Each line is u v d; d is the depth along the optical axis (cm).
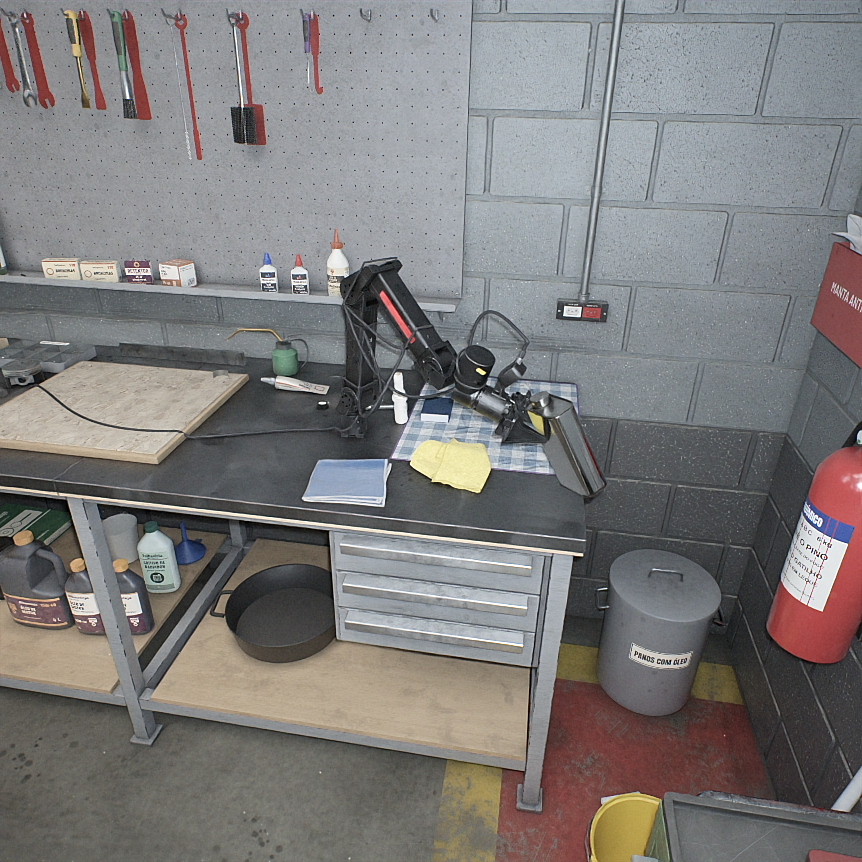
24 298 204.9
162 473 138.9
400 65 155.9
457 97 157.0
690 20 144.5
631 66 150.0
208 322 198.3
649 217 163.9
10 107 176.0
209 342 201.0
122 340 205.8
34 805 163.3
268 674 177.5
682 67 148.5
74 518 145.3
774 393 179.0
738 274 166.7
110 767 172.8
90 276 185.4
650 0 143.7
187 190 178.3
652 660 180.1
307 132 166.3
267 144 169.3
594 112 155.7
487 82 156.2
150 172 177.7
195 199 179.1
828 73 144.4
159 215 182.9
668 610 174.1
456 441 151.0
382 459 142.5
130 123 172.6
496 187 166.7
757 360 175.7
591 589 219.8
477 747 158.8
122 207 183.6
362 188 170.3
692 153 155.9
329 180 170.8
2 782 168.5
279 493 132.8
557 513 128.2
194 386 174.6
